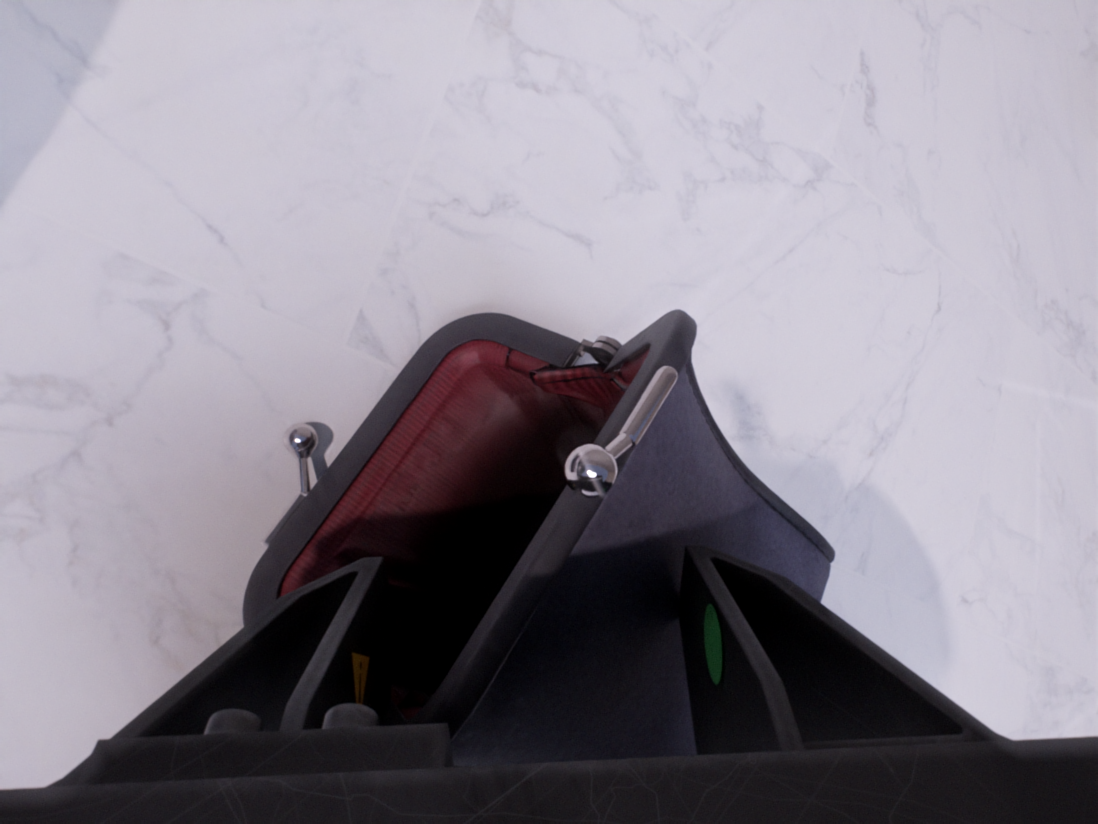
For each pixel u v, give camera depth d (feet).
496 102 0.562
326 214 0.499
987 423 0.894
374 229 0.516
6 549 0.412
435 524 0.472
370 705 0.335
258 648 0.319
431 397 0.488
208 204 0.463
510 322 0.492
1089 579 1.019
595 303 0.608
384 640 0.370
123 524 0.440
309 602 0.338
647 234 0.635
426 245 0.535
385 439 0.476
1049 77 0.961
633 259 0.628
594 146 0.607
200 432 0.461
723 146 0.678
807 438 0.736
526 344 0.481
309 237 0.494
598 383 0.470
